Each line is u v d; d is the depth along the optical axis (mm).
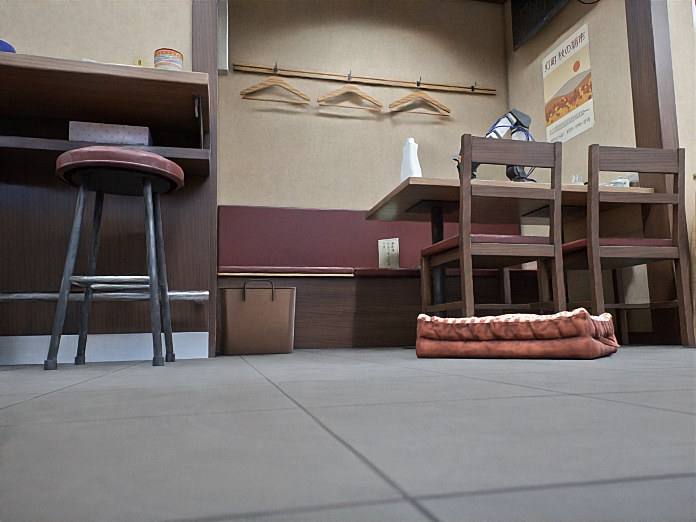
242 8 3396
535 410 472
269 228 3177
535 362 1199
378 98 3541
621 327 2508
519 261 2192
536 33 3459
